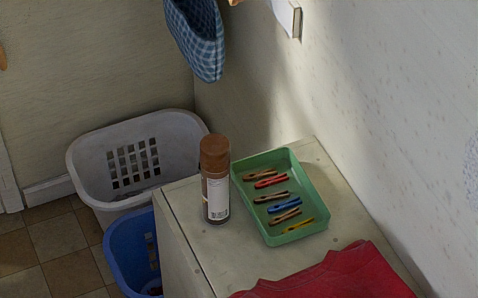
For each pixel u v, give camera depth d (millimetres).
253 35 2055
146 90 2628
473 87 1262
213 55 2109
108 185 2733
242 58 2183
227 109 2446
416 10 1340
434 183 1463
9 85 2401
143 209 2413
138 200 2435
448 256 1500
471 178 1348
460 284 1492
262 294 1613
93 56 2449
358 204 1768
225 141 1594
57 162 2693
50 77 2440
